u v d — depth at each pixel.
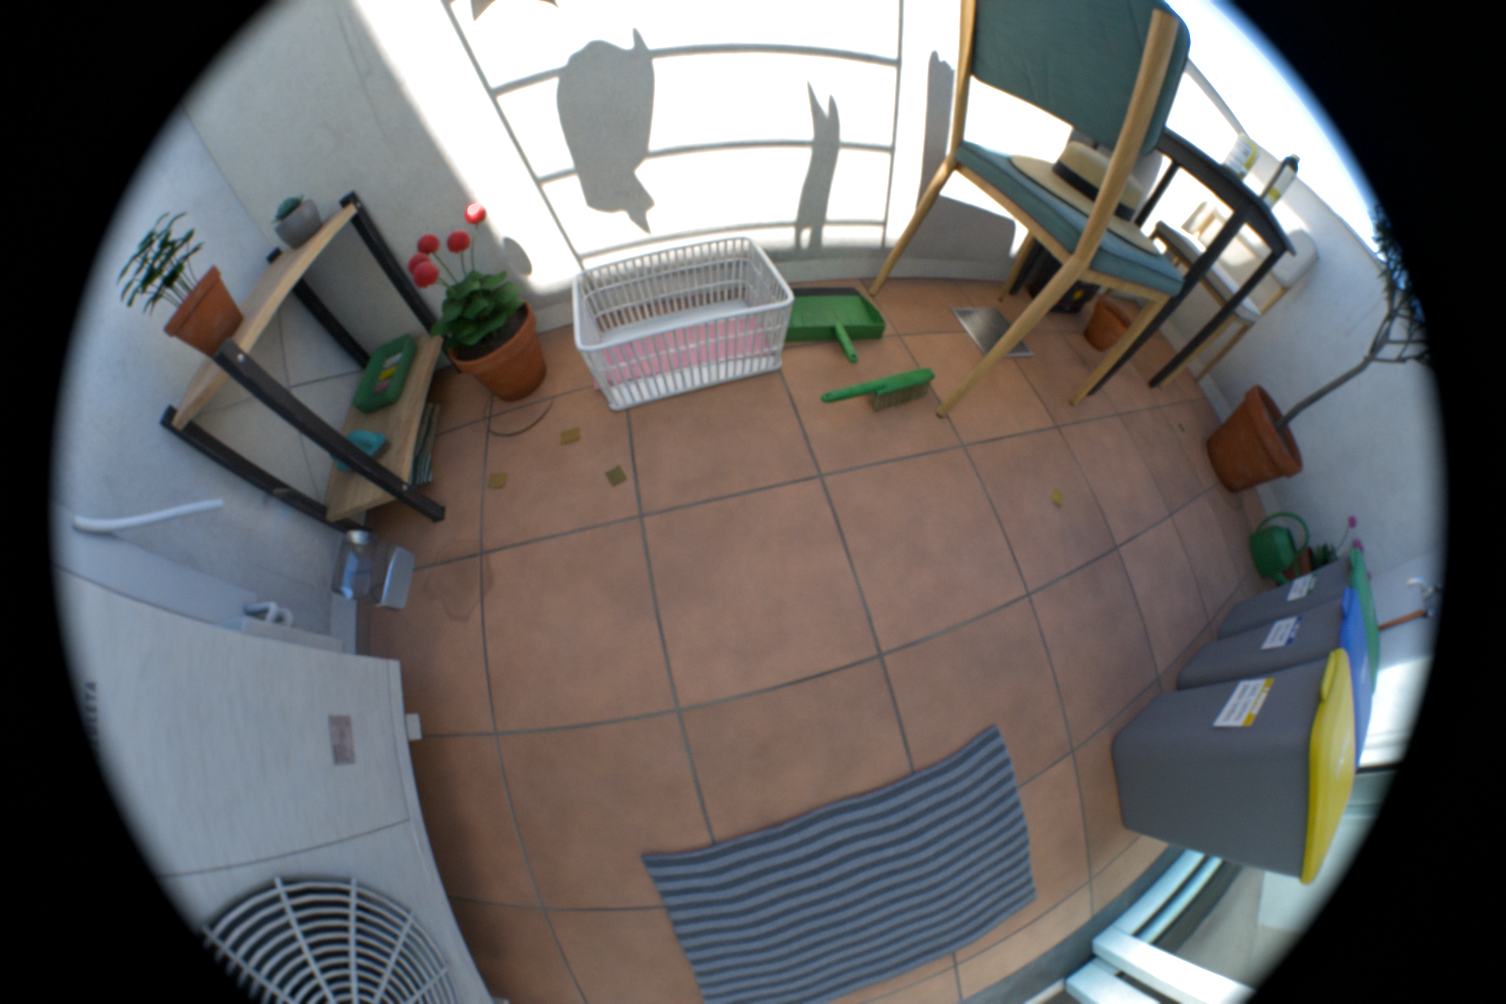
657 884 0.416
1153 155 0.472
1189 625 0.566
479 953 0.312
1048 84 0.250
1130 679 0.533
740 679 0.564
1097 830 0.412
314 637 0.309
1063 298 0.905
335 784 0.211
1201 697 0.372
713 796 0.490
